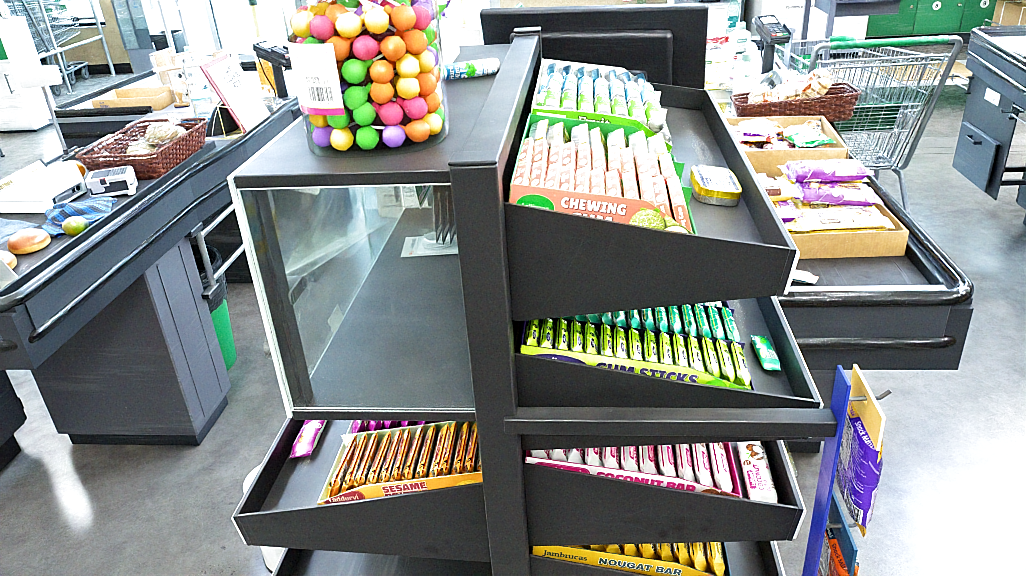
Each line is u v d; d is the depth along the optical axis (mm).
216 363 2684
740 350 859
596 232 734
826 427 769
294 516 955
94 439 2630
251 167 759
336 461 1037
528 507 912
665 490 880
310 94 740
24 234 1982
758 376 896
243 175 740
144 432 2567
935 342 1518
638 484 880
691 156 1052
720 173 939
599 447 859
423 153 765
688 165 1017
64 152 2684
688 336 889
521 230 740
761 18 3020
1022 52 3284
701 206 891
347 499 958
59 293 1858
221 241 3557
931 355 1547
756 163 2001
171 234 2362
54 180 2257
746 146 2075
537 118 955
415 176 723
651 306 767
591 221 729
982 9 7038
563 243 742
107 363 2439
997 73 3300
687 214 739
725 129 1073
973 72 3604
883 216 1720
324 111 743
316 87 733
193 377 2524
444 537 949
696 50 1306
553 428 801
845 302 1493
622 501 894
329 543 973
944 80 3012
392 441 1021
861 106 3132
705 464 926
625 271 751
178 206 2394
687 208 816
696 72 1333
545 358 810
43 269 1876
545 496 901
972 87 3627
